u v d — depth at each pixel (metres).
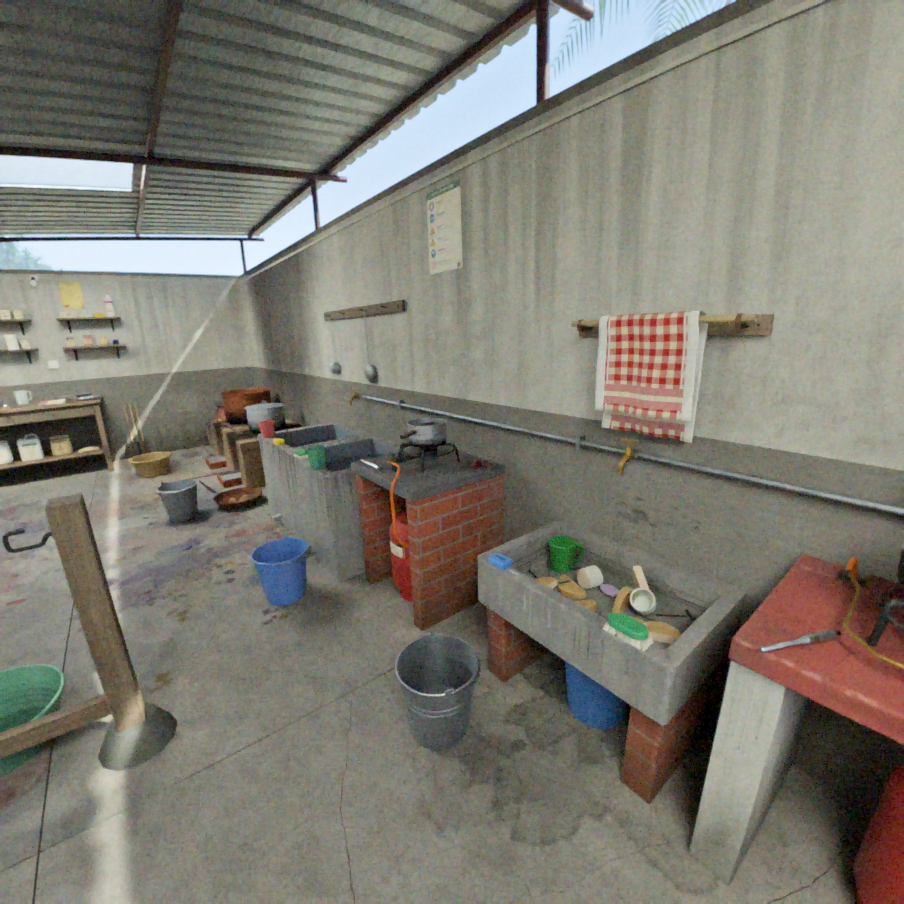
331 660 1.897
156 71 2.060
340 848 1.168
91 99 2.251
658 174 1.352
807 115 1.033
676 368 1.321
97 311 4.908
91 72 2.002
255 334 5.612
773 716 0.891
